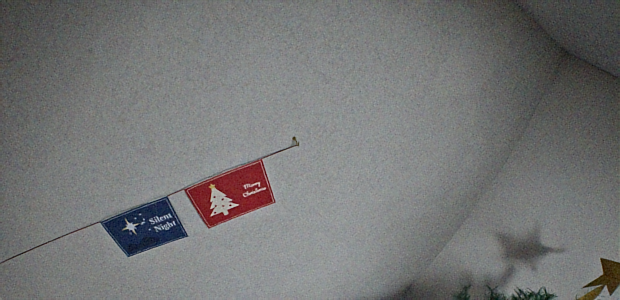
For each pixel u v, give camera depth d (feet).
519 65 1.218
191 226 1.501
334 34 0.856
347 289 3.693
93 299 1.583
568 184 1.698
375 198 2.061
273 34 0.781
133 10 0.465
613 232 1.273
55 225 0.951
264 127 1.163
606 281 0.690
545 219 2.115
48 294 1.267
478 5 0.778
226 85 0.903
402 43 0.967
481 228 3.195
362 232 2.452
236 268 2.098
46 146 0.645
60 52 0.421
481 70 1.217
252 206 1.467
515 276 2.739
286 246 2.129
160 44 0.628
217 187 1.270
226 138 1.126
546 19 0.714
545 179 1.977
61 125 0.632
